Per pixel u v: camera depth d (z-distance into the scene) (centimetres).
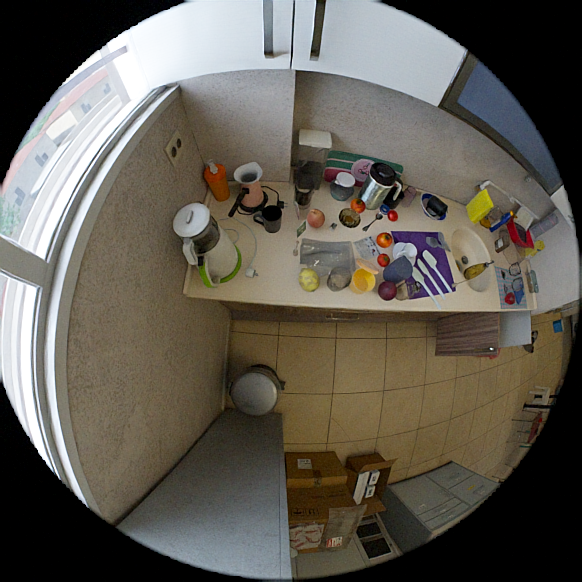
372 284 78.4
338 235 89.2
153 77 27.7
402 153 76.1
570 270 40.5
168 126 47.0
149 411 49.1
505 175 59.0
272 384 111.3
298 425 142.5
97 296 33.1
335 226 88.0
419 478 111.9
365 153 81.7
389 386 151.1
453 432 132.5
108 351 35.7
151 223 52.1
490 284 85.4
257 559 15.8
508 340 105.5
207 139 67.3
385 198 92.1
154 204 51.8
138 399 44.8
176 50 21.8
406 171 86.4
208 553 15.0
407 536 49.2
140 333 49.8
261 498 44.4
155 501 29.4
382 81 29.9
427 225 93.2
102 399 30.5
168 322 66.8
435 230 92.6
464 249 106.7
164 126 45.0
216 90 46.1
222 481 51.5
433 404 144.1
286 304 80.5
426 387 149.4
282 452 81.6
